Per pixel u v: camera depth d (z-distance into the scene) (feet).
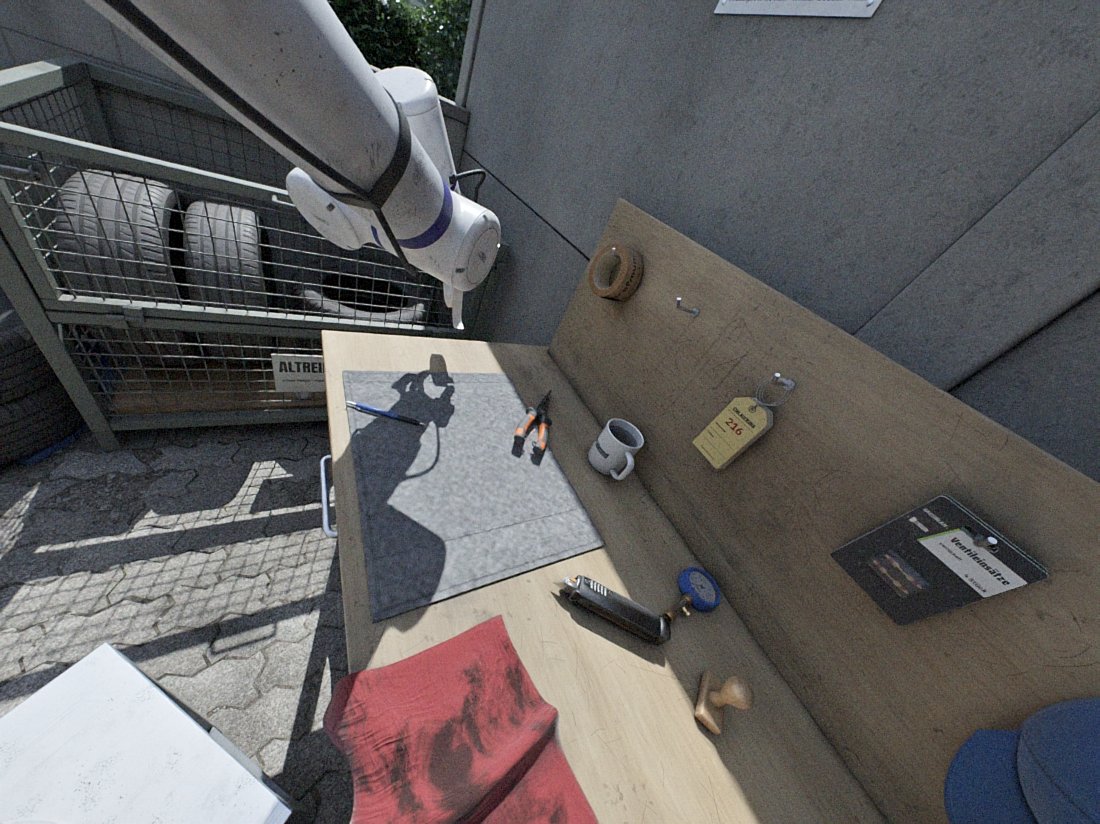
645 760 1.301
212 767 1.298
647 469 2.397
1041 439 1.243
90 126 3.885
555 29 3.476
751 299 1.795
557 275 3.600
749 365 1.815
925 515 1.257
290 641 3.309
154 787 1.225
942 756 1.297
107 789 1.191
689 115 2.318
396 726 1.099
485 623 1.442
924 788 1.339
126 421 3.809
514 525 1.821
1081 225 1.133
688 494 2.140
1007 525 1.156
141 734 1.296
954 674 1.265
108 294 3.235
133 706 1.337
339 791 2.759
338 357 2.297
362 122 0.751
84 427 3.967
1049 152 1.209
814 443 1.592
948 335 1.377
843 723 1.542
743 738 1.473
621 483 2.365
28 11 3.377
